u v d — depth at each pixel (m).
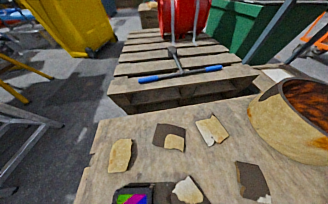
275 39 0.804
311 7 0.621
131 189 0.209
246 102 0.435
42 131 0.667
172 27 0.770
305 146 0.235
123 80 0.534
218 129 0.336
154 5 1.903
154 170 0.280
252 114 0.362
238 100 0.443
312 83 0.315
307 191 0.241
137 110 0.700
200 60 0.660
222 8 0.910
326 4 0.611
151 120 0.386
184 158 0.298
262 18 0.636
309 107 0.356
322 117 0.329
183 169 0.280
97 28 1.486
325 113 0.322
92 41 1.428
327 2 0.602
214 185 0.256
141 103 0.587
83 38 1.322
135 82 0.521
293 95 0.371
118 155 0.288
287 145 0.268
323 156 0.219
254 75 0.550
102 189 0.255
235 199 0.237
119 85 0.508
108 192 0.251
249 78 0.567
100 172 0.279
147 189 0.209
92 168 0.285
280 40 0.822
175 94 0.624
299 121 0.228
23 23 2.409
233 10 0.770
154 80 0.511
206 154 0.304
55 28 1.237
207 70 0.551
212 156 0.300
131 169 0.283
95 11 1.437
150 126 0.369
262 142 0.323
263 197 0.228
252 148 0.312
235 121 0.375
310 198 0.233
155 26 2.139
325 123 0.320
